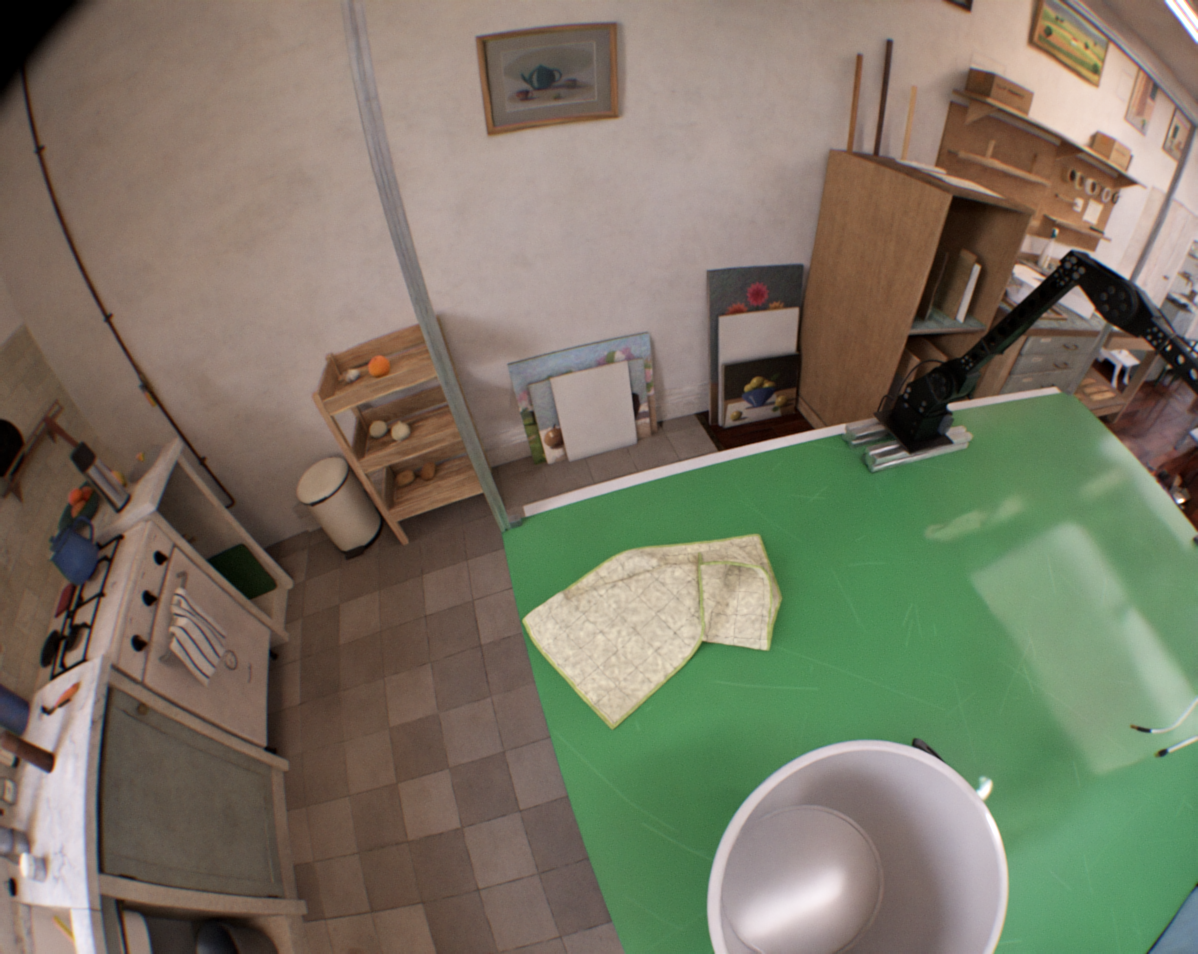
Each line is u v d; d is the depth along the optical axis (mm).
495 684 1539
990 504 915
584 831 571
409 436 1599
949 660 716
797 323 2016
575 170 1232
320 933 1005
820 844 562
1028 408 1143
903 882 482
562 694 676
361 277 1210
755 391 2185
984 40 976
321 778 1297
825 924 503
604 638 715
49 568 668
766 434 2259
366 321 1341
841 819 580
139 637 738
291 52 503
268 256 972
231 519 1330
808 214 1638
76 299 559
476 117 961
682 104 1138
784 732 653
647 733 649
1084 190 1714
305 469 1657
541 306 1609
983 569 819
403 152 952
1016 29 901
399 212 369
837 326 1838
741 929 502
